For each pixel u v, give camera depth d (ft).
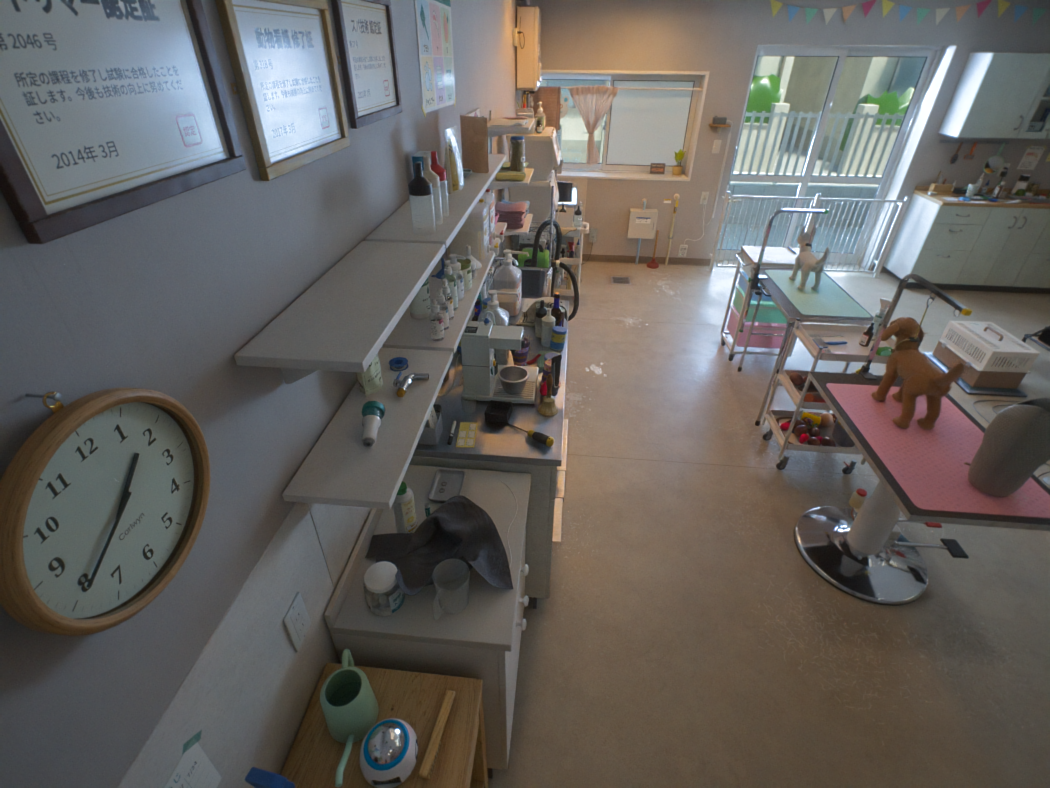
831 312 9.338
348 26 3.914
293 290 3.388
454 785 3.507
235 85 2.688
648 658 6.611
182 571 2.517
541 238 13.114
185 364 2.455
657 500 8.915
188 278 2.442
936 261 16.157
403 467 3.573
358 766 3.596
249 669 3.139
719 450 10.029
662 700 6.187
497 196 12.429
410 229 4.691
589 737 5.852
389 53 4.788
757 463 9.721
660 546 8.095
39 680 1.835
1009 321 14.841
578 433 10.448
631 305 15.631
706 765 5.630
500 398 6.481
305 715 3.869
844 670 6.496
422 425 3.991
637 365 12.689
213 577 2.752
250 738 3.194
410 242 4.448
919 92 15.701
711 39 14.885
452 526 4.870
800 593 7.410
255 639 3.185
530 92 15.176
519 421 6.214
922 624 7.020
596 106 16.207
